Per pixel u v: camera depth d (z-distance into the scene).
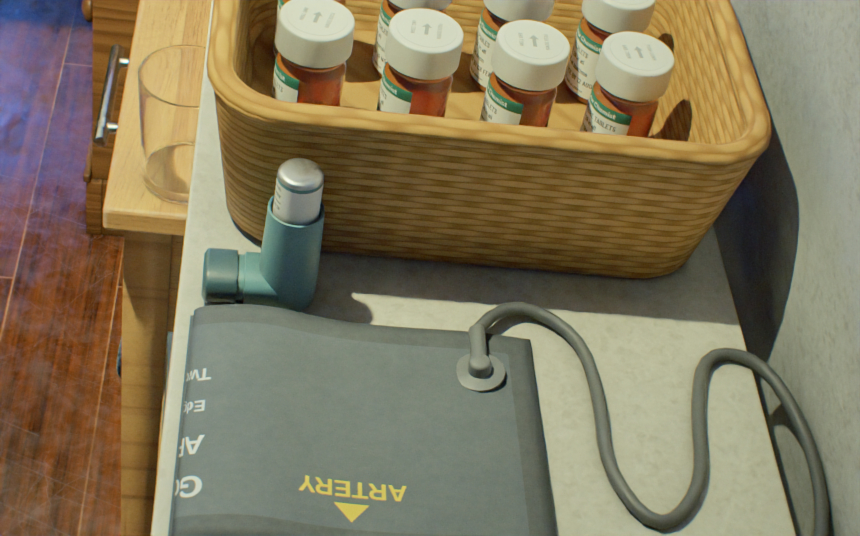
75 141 2.073
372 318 0.763
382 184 0.748
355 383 0.722
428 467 0.692
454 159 0.735
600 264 0.802
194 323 0.733
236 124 0.724
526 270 0.809
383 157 0.732
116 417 1.733
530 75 0.814
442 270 0.798
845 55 0.753
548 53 0.816
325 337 0.739
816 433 0.748
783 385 0.768
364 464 0.687
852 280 0.721
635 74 0.817
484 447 0.705
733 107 0.801
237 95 0.712
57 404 1.733
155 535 0.646
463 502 0.679
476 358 0.735
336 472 0.680
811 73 0.795
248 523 0.645
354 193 0.752
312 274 0.743
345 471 0.682
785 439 0.787
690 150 0.738
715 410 0.756
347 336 0.744
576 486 0.705
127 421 1.302
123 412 1.293
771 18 0.863
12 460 1.665
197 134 0.847
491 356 0.747
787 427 0.786
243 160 0.741
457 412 0.719
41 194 1.985
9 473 1.652
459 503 0.679
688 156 0.737
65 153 2.052
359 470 0.684
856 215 0.723
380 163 0.736
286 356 0.721
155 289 1.192
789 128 0.820
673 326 0.796
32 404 1.727
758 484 0.724
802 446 0.745
